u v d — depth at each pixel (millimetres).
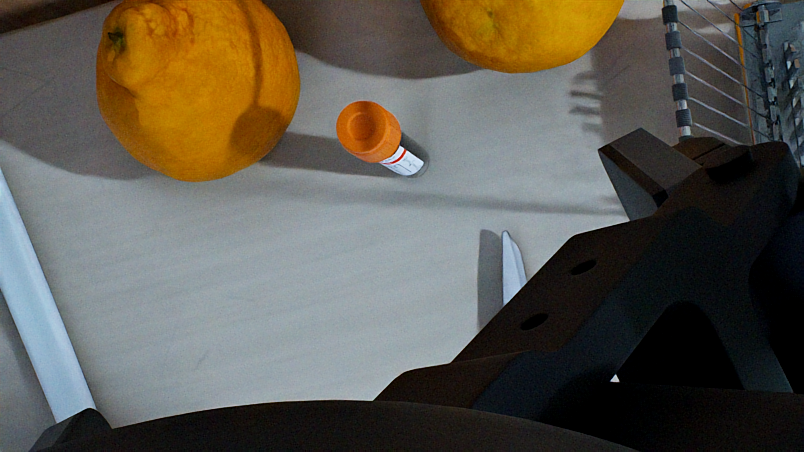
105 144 441
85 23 447
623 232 101
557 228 400
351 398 411
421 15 417
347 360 413
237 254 425
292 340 418
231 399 421
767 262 116
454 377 81
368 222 415
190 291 428
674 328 101
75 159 443
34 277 434
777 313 118
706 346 100
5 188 443
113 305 435
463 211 408
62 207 443
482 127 409
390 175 415
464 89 411
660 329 102
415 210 412
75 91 445
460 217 408
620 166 145
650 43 398
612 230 103
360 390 411
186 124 369
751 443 71
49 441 160
